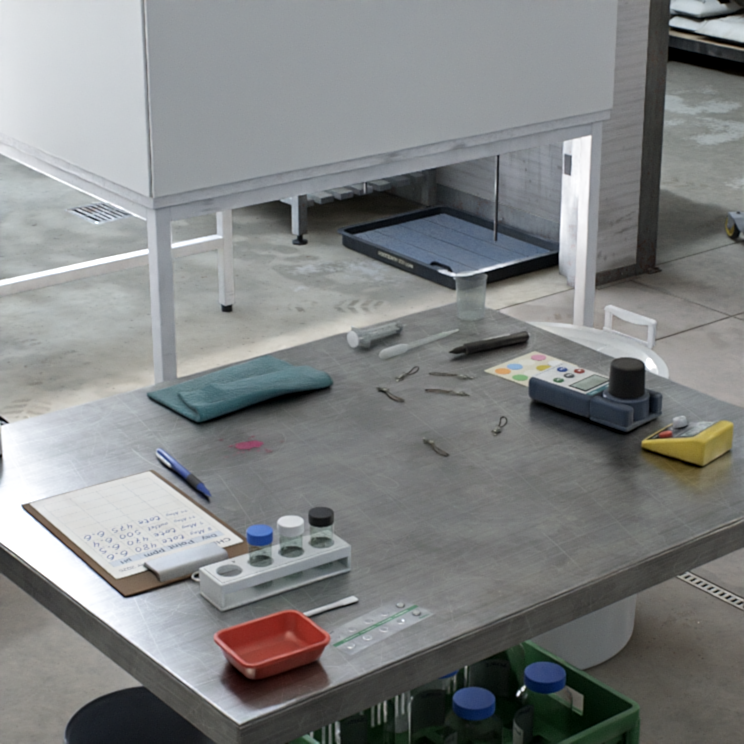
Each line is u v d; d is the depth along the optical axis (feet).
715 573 11.615
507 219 18.274
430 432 7.160
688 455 6.871
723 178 20.272
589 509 6.520
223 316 16.077
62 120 10.525
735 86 24.552
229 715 5.261
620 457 6.938
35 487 6.689
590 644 10.435
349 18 10.324
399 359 7.892
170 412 7.346
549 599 5.924
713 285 16.864
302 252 17.774
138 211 10.139
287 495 6.628
